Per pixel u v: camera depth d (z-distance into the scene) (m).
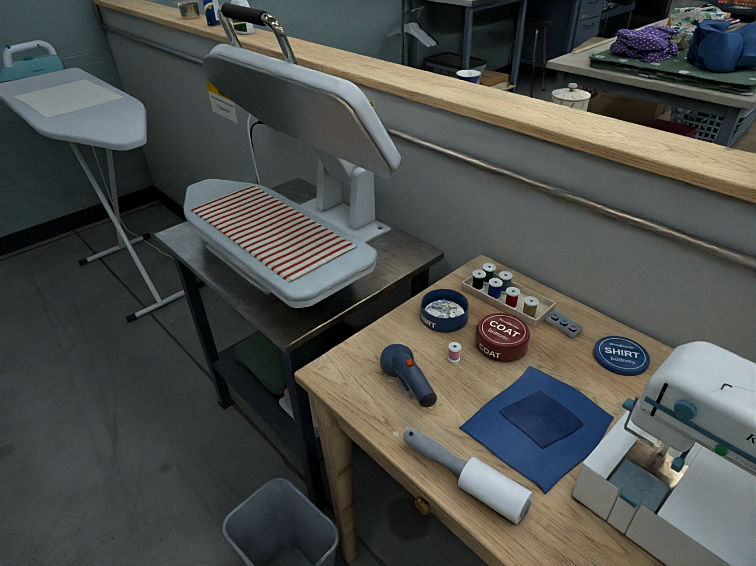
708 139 3.023
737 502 0.699
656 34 2.203
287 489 1.373
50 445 1.817
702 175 0.879
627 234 1.042
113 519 1.595
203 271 1.351
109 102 2.025
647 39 2.089
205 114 2.230
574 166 1.063
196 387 2.015
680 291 1.012
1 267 2.705
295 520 1.428
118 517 1.600
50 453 1.790
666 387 0.631
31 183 2.746
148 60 2.428
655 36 2.129
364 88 1.424
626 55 2.246
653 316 1.078
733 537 0.662
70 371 2.099
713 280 0.956
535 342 1.084
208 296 2.469
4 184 2.664
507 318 1.083
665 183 0.944
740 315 0.948
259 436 1.826
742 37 2.023
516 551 0.745
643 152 0.952
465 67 3.836
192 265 1.374
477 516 0.788
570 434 0.900
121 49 2.618
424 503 0.870
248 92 1.278
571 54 2.450
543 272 1.242
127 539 1.544
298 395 1.278
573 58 2.393
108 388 2.021
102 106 1.990
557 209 1.137
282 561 1.480
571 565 0.728
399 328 1.129
